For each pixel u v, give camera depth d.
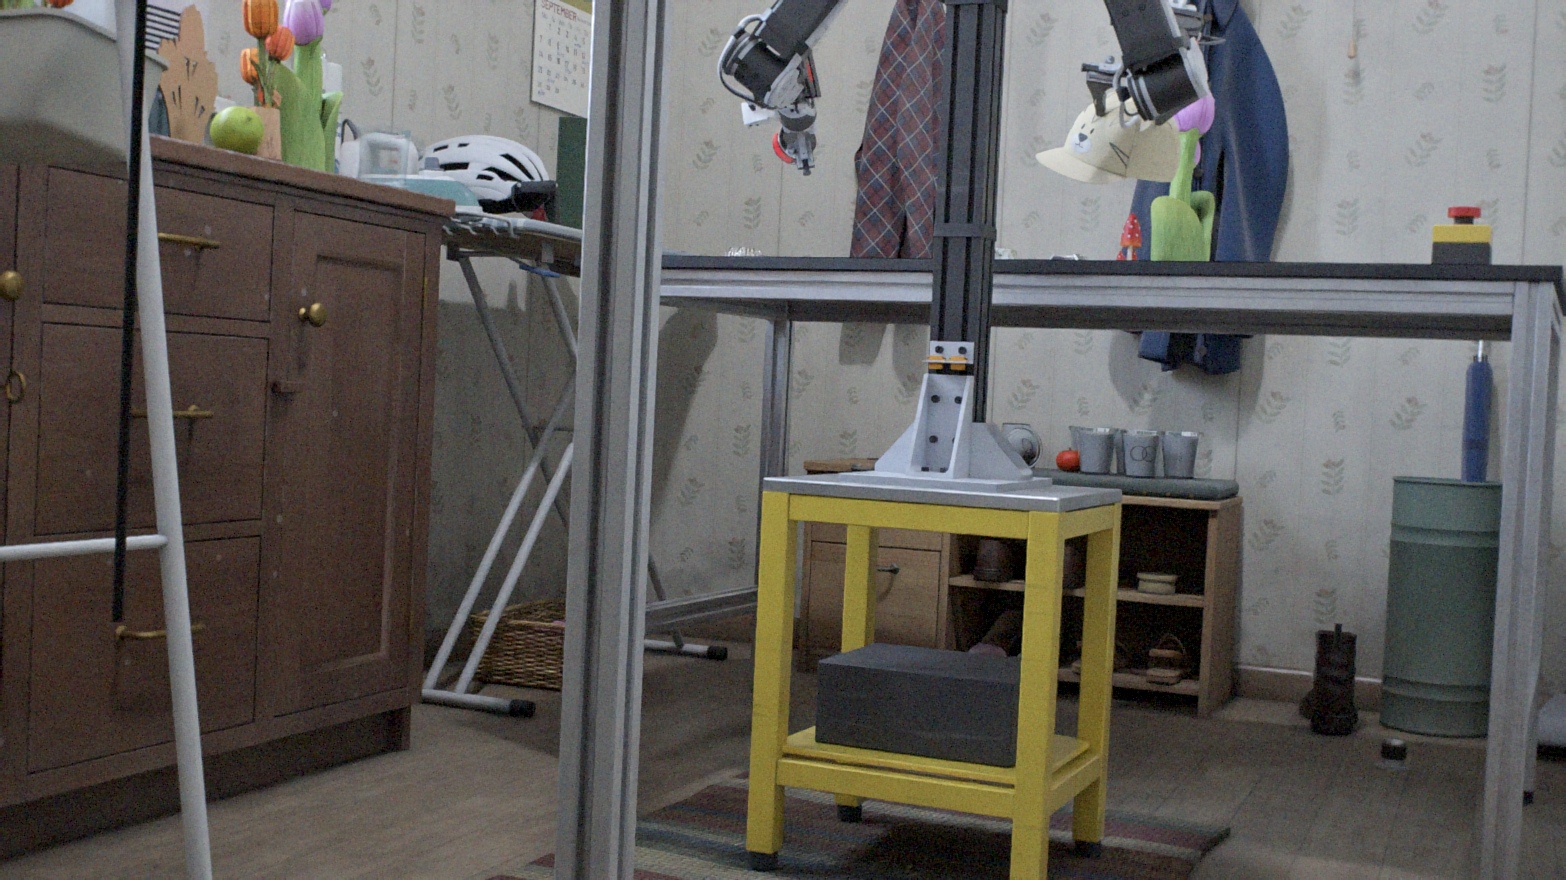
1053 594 1.922
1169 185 3.431
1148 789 2.647
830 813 2.378
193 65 2.482
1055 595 1.926
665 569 4.089
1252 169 3.494
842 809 2.331
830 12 2.192
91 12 2.365
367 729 2.623
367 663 2.541
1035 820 1.931
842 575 3.575
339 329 2.439
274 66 2.335
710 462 4.041
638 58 0.890
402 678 2.625
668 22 0.913
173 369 2.138
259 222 2.269
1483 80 3.383
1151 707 3.383
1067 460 3.510
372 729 2.635
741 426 4.010
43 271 1.937
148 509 2.111
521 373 3.737
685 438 4.066
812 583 3.601
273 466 2.321
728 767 2.662
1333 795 2.664
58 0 2.029
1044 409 3.730
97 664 2.047
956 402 2.104
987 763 2.015
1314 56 3.507
